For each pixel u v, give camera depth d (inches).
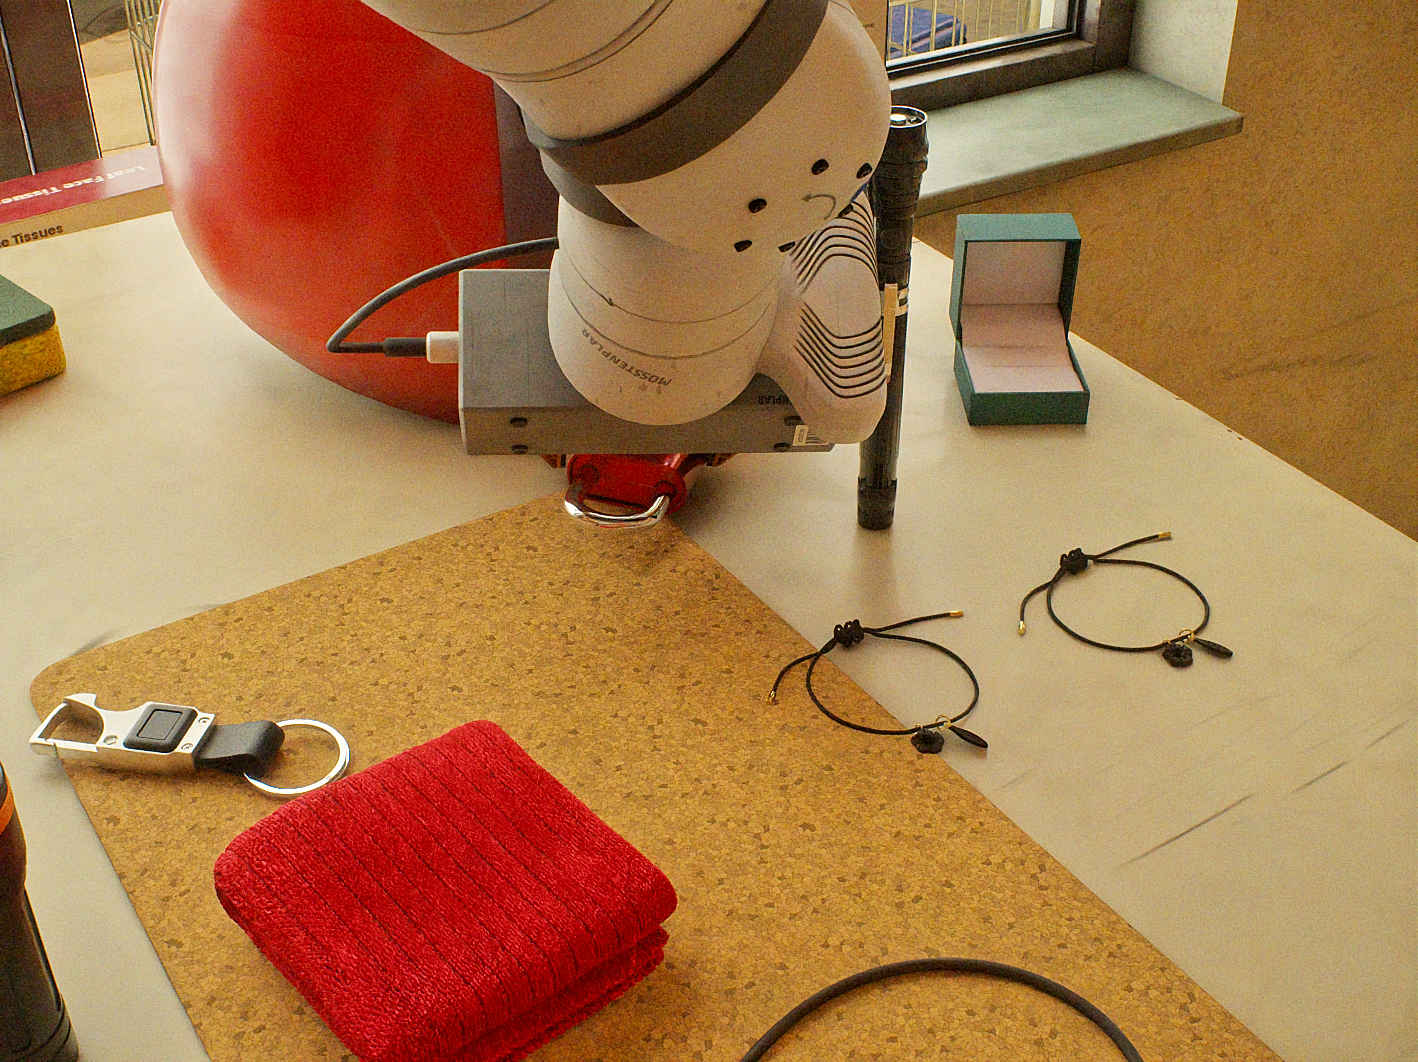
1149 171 55.39
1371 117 59.89
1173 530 27.42
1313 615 25.55
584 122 14.50
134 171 39.97
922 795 22.24
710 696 23.90
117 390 31.28
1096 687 24.20
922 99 54.76
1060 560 26.48
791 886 20.92
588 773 22.61
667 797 22.23
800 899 20.75
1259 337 62.57
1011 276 31.50
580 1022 19.22
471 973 18.17
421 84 26.22
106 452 29.50
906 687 24.22
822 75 15.21
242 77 26.97
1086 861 21.40
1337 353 65.58
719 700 23.83
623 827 21.78
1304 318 63.43
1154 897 20.89
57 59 40.56
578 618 25.39
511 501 28.18
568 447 24.83
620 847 19.70
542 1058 18.81
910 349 32.44
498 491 28.43
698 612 25.50
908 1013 19.30
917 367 31.86
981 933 20.28
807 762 22.77
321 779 22.52
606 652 24.72
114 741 22.58
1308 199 60.25
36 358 31.24
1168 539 27.21
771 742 23.10
